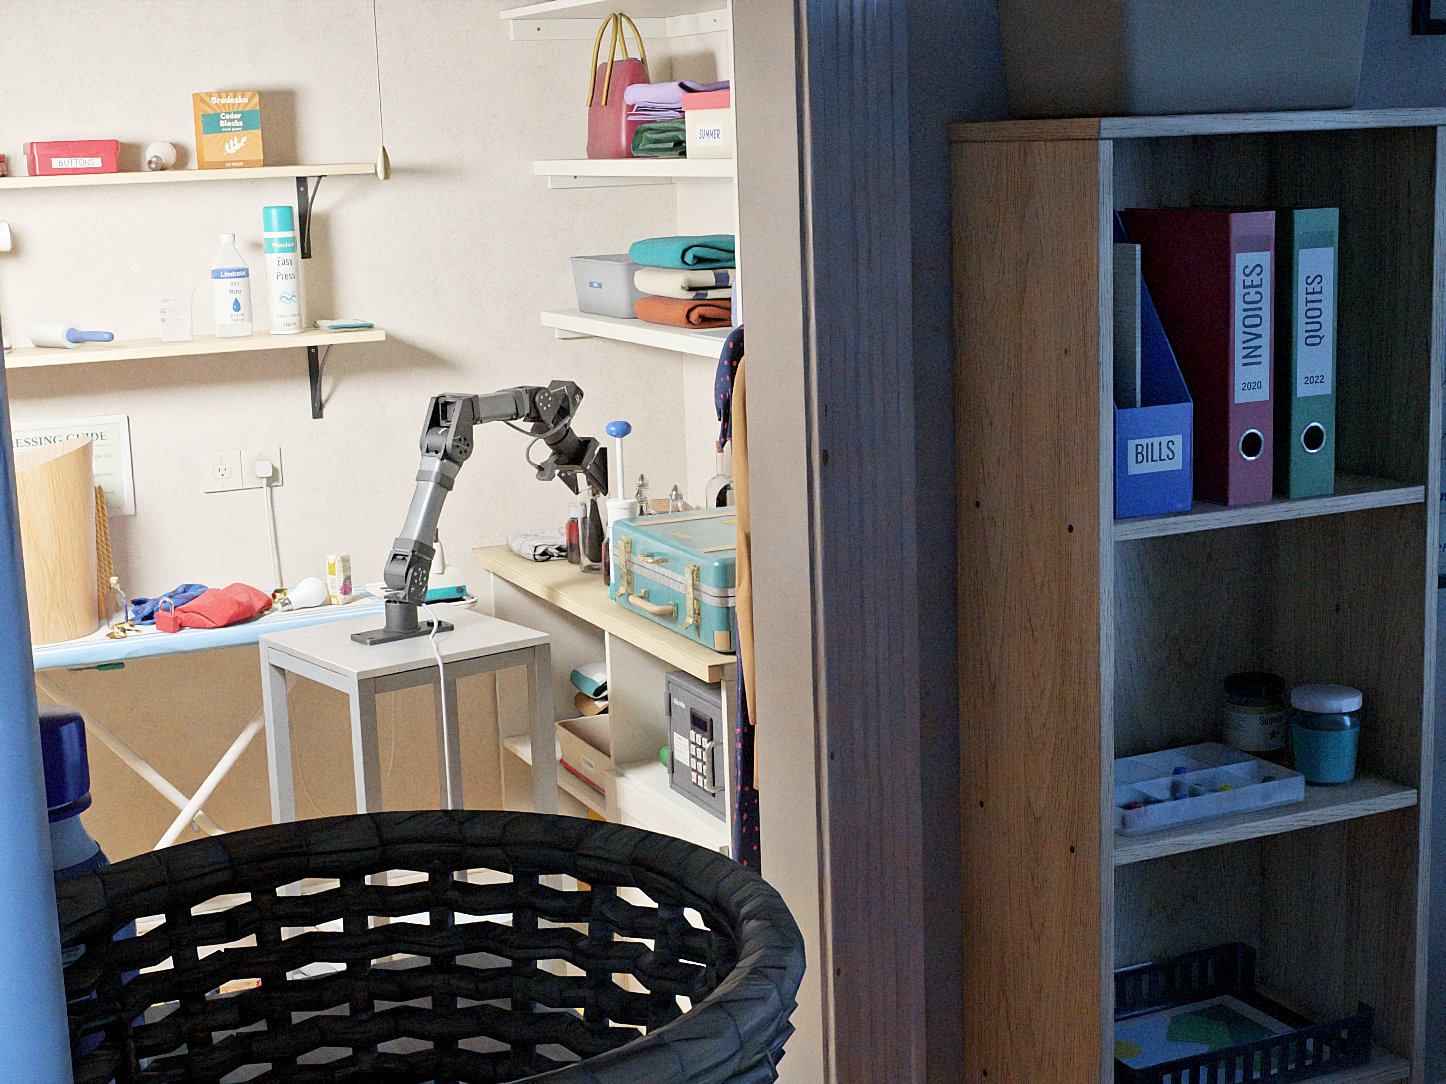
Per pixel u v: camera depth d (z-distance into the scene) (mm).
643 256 4347
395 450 4761
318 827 441
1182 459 2228
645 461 5015
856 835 2441
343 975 446
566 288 4870
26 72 4325
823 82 2278
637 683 4277
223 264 4544
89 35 4364
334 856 440
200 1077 428
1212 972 2668
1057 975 2329
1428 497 2342
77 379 4456
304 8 4534
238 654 4683
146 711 4619
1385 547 2410
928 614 2457
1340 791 2407
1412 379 2343
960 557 2421
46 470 4090
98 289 4446
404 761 4879
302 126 4570
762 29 2346
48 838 126
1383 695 2439
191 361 4547
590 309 4705
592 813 4888
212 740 4688
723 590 3759
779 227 2360
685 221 4918
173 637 4194
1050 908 2328
